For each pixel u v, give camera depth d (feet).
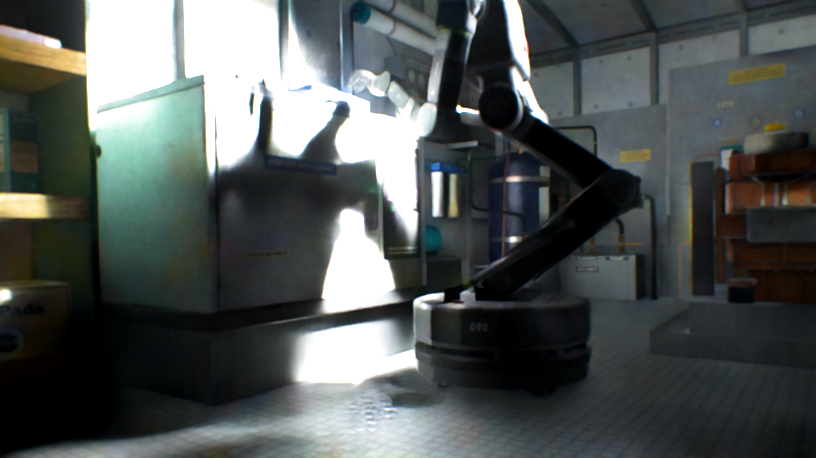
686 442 4.038
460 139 11.923
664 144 12.902
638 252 13.499
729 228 6.804
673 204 12.823
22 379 4.475
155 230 5.392
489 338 5.030
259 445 4.135
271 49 8.183
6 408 4.474
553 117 14.591
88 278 4.957
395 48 10.154
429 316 5.374
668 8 12.225
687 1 11.919
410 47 10.517
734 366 6.287
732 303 6.699
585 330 5.347
